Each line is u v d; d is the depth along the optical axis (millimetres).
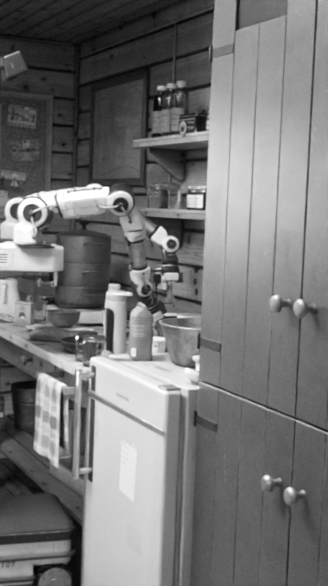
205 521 2340
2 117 4610
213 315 2295
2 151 4627
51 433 2994
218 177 2267
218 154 2267
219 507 2273
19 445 4130
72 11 3974
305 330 1932
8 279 4075
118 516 2639
